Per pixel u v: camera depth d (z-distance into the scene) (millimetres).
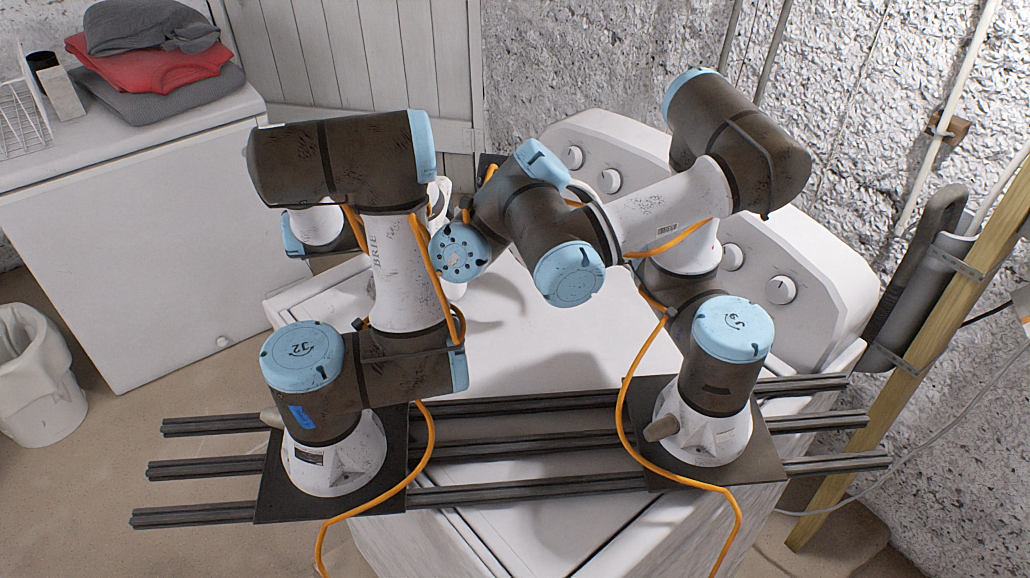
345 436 783
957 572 1691
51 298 1830
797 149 599
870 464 871
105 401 2148
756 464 861
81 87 1870
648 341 801
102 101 1810
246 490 1938
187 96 1769
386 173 646
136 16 1799
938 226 1064
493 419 935
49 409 1952
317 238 805
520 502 847
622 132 1188
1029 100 1129
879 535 1799
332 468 793
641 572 855
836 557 1755
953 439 1539
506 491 835
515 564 791
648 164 1131
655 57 1795
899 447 1682
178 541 1825
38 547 1801
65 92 1723
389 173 647
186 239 1970
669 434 841
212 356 2289
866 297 971
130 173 1762
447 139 2724
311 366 700
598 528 824
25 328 1992
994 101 1176
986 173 1240
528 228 615
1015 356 1067
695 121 668
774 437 943
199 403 2150
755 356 737
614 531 823
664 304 826
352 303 1088
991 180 1237
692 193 609
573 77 2092
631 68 1870
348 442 789
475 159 2772
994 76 1155
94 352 2003
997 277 1298
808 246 989
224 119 1825
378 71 2577
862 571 1799
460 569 874
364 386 725
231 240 2063
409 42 2475
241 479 1963
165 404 2145
